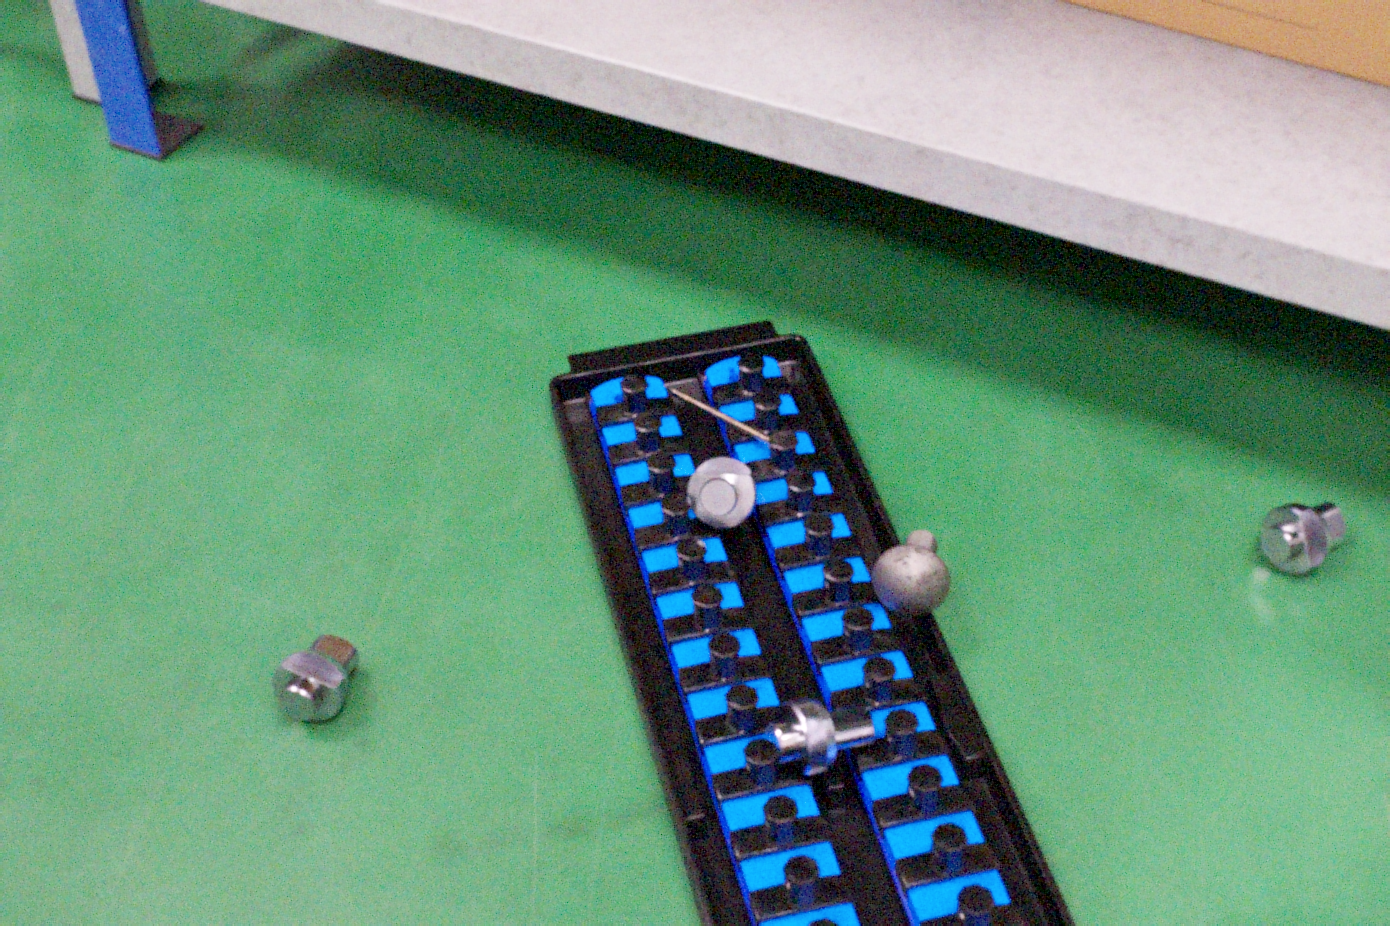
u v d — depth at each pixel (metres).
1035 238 1.032
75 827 0.767
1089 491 0.888
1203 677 0.804
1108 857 0.739
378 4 0.963
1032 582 0.847
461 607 0.848
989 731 0.787
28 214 1.083
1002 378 0.949
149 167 1.113
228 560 0.875
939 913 0.706
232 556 0.877
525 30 0.933
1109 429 0.919
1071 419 0.925
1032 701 0.797
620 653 0.825
